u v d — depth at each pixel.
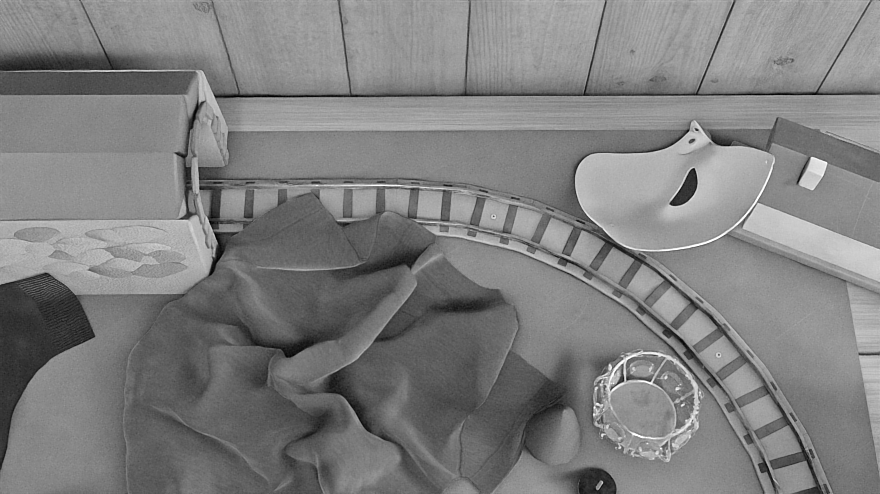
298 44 0.987
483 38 0.980
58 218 0.868
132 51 0.994
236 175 1.020
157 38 0.976
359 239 0.980
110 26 0.959
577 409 0.930
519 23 0.960
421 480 0.901
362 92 1.061
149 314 0.963
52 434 0.919
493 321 0.929
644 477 0.907
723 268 0.984
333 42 0.985
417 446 0.898
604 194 1.003
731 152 0.946
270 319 0.942
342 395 0.923
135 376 0.920
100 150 0.858
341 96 1.067
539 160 1.028
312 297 0.967
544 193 1.014
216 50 0.994
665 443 0.919
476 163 1.026
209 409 0.904
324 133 1.039
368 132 1.039
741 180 0.932
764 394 0.931
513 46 0.992
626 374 0.943
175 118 0.871
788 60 1.014
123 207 0.867
